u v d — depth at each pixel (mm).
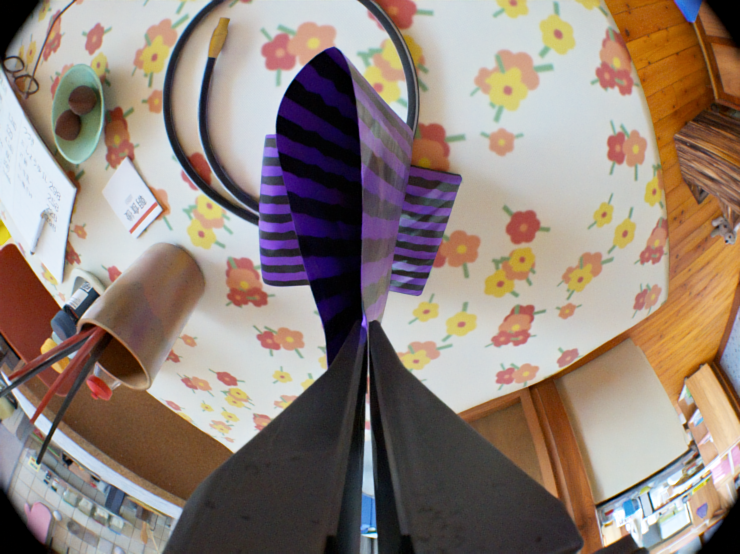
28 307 345
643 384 1071
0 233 900
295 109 95
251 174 227
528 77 176
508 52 168
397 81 187
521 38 160
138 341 180
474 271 270
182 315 240
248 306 301
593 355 1368
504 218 240
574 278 270
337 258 118
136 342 178
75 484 839
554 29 150
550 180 219
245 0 149
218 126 204
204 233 256
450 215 242
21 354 298
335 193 123
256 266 274
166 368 378
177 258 250
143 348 183
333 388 58
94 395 274
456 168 220
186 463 689
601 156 201
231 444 498
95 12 121
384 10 154
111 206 235
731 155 445
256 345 332
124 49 154
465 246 256
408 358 333
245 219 239
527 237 249
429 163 219
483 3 148
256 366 354
